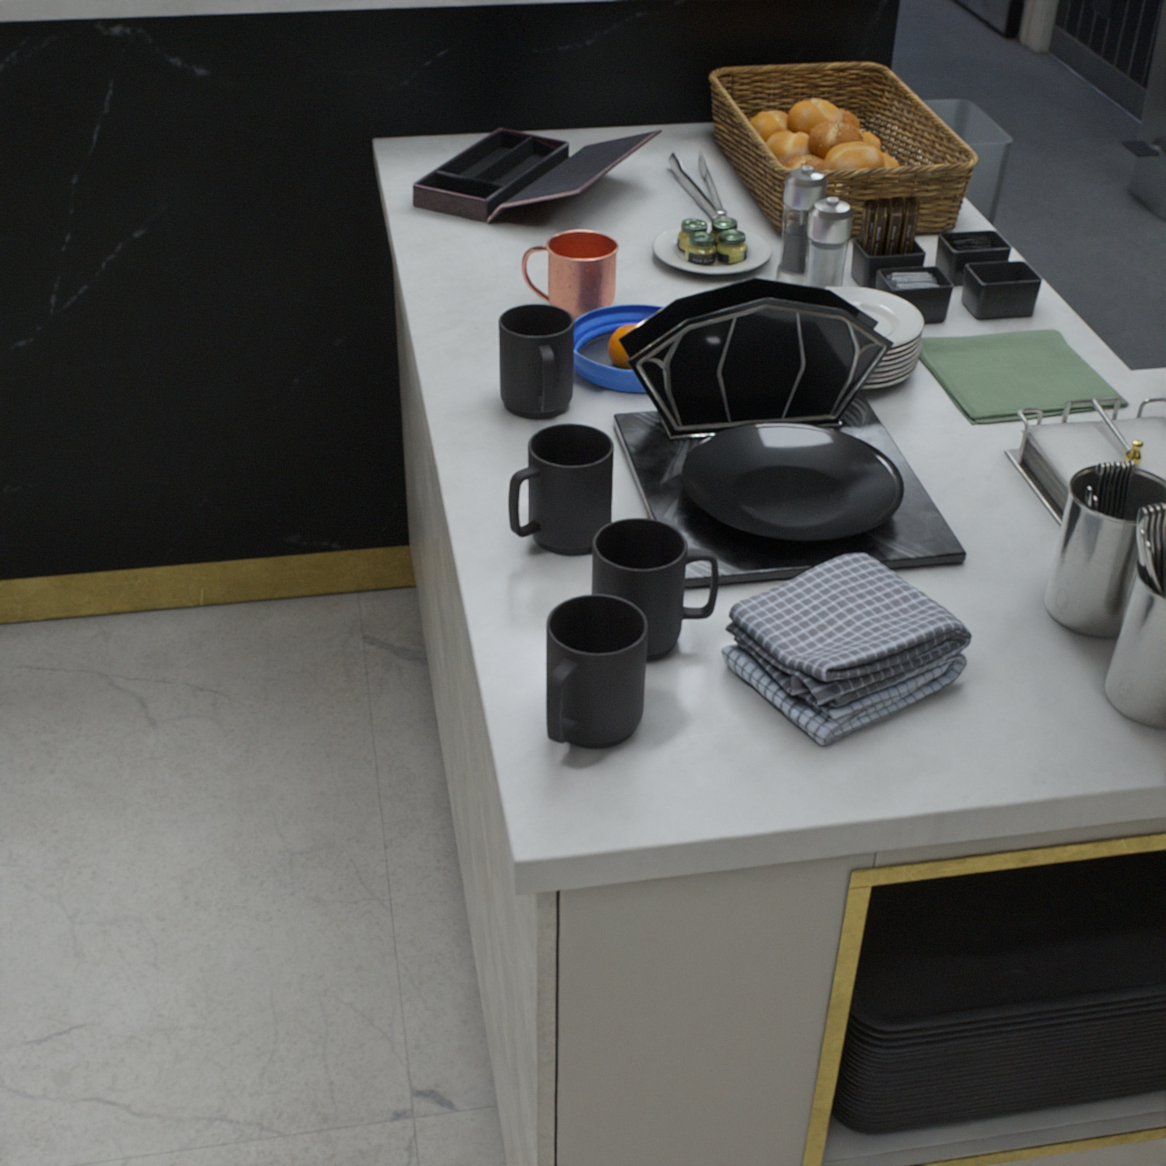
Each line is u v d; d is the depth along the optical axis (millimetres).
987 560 1591
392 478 2907
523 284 2094
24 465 2758
